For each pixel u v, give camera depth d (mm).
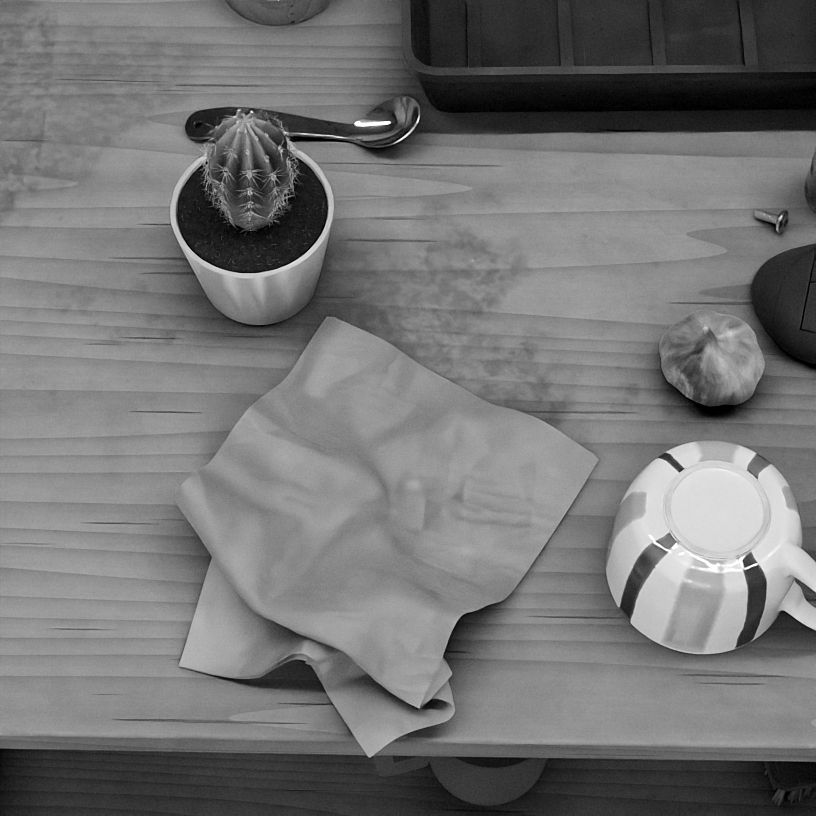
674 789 1631
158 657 1055
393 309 1150
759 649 1054
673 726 1035
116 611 1067
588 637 1058
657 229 1172
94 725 1038
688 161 1194
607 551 1068
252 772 1641
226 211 1073
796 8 1242
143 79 1225
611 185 1187
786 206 1179
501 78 1152
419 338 1141
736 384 1091
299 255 1081
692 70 1149
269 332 1144
